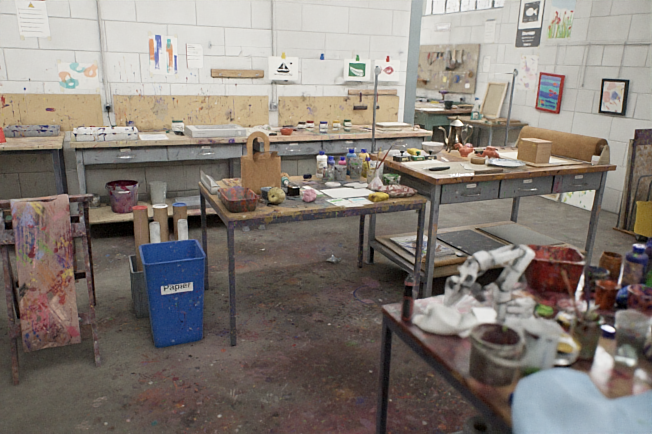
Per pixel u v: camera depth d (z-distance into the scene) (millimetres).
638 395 1271
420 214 3144
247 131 4844
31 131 4154
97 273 3762
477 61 7393
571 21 5956
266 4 4892
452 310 1602
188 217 5106
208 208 4684
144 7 4499
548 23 6252
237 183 3279
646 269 1918
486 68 7276
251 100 5073
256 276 3787
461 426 2300
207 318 3166
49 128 4430
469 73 7563
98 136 4073
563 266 1849
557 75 6108
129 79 4602
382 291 3604
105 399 2410
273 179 3110
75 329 2629
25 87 4316
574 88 5998
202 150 4415
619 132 5533
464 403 2454
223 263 4006
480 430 1717
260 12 4890
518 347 1310
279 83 5142
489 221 5273
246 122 5112
